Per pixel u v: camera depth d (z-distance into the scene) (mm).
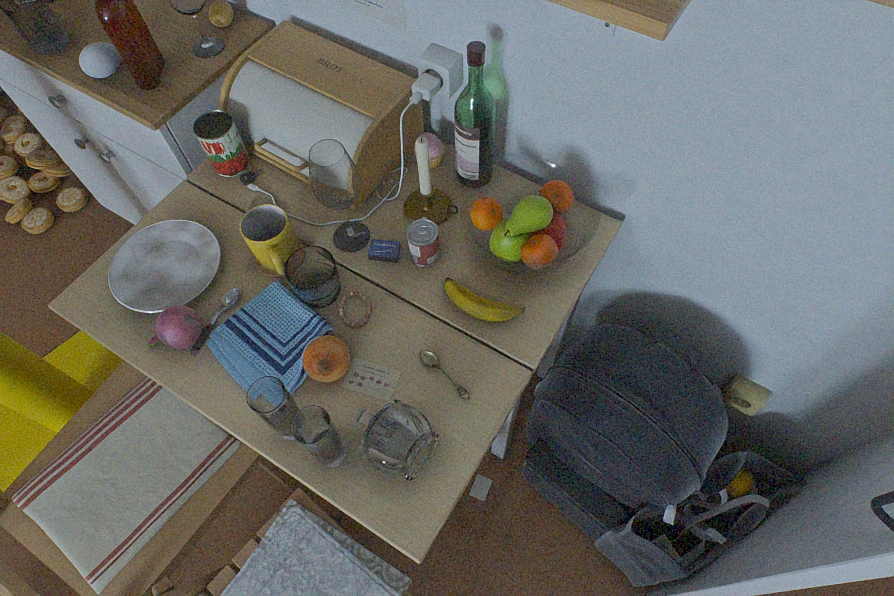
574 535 1544
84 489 1175
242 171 1203
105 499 1167
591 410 1119
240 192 1183
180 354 1010
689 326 1308
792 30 731
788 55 756
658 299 1294
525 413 1709
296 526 1131
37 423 1706
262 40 1187
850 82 740
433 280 1073
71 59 1226
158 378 989
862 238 901
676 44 826
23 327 1878
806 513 1024
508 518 1567
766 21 739
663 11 610
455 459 913
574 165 1119
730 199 980
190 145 1245
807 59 747
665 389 1114
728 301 1175
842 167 831
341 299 1057
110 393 1284
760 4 728
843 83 746
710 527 1363
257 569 1096
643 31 618
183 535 1137
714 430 1132
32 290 1946
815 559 723
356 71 1137
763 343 1215
